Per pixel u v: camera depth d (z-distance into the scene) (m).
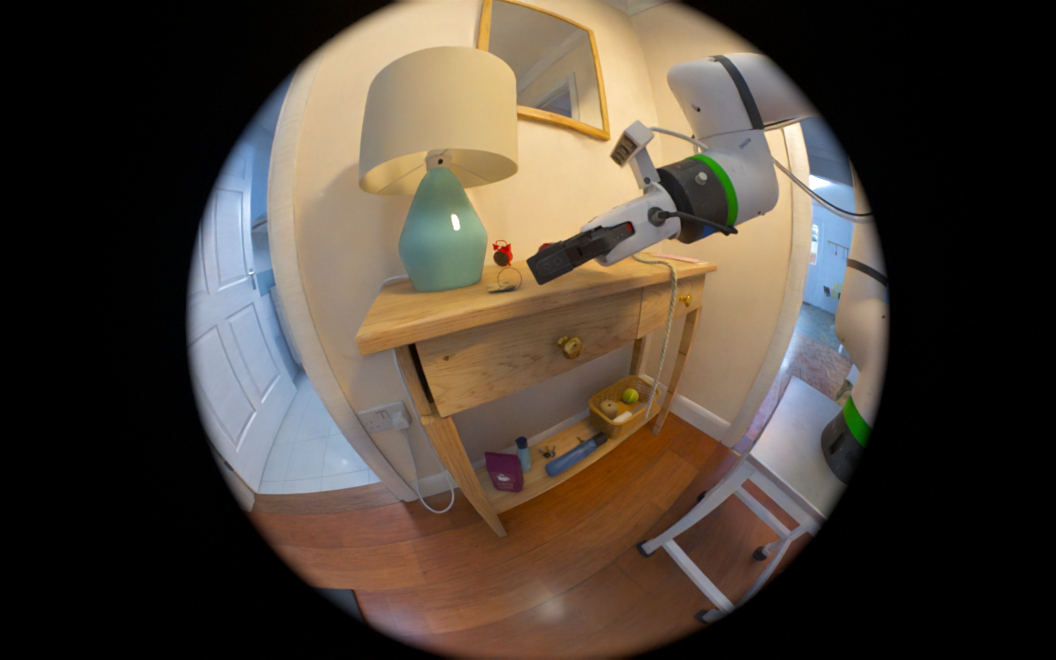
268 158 0.562
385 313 0.223
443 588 0.297
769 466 0.149
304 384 1.154
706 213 0.173
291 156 0.175
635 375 0.952
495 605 0.268
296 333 0.306
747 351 0.639
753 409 0.605
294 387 1.025
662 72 0.478
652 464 0.748
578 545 0.479
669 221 0.184
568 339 0.305
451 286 0.300
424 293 0.295
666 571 0.312
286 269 0.260
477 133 0.189
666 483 0.646
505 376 0.297
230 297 0.414
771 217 0.438
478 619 0.208
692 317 0.653
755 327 0.597
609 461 0.802
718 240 0.662
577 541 0.493
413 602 0.211
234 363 0.410
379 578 0.250
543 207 0.554
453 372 0.255
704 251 0.730
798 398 0.226
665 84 0.511
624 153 0.196
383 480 0.533
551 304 0.271
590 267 0.427
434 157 0.253
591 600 0.277
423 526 0.510
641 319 0.432
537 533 0.532
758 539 0.243
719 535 0.355
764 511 0.256
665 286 0.450
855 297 0.105
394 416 0.485
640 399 0.893
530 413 0.779
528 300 0.253
